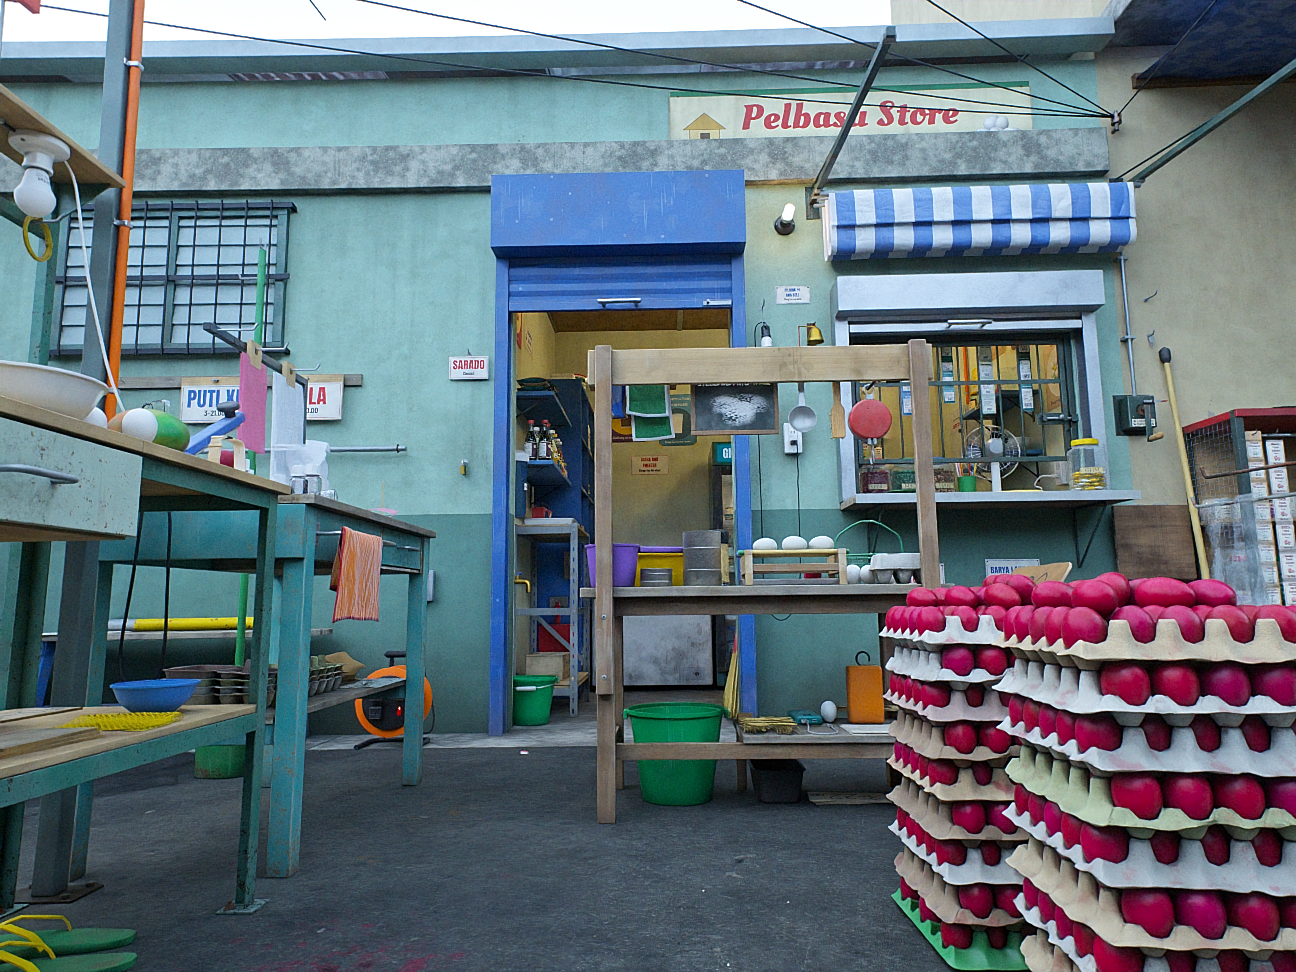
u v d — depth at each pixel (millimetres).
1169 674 862
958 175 3683
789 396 3601
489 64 3758
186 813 2156
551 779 2492
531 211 3534
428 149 3746
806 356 2101
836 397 2128
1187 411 3555
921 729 1333
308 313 3701
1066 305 3462
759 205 3729
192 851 1815
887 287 3483
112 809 2220
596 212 3527
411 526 2347
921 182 3727
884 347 2100
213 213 3745
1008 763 1223
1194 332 3603
